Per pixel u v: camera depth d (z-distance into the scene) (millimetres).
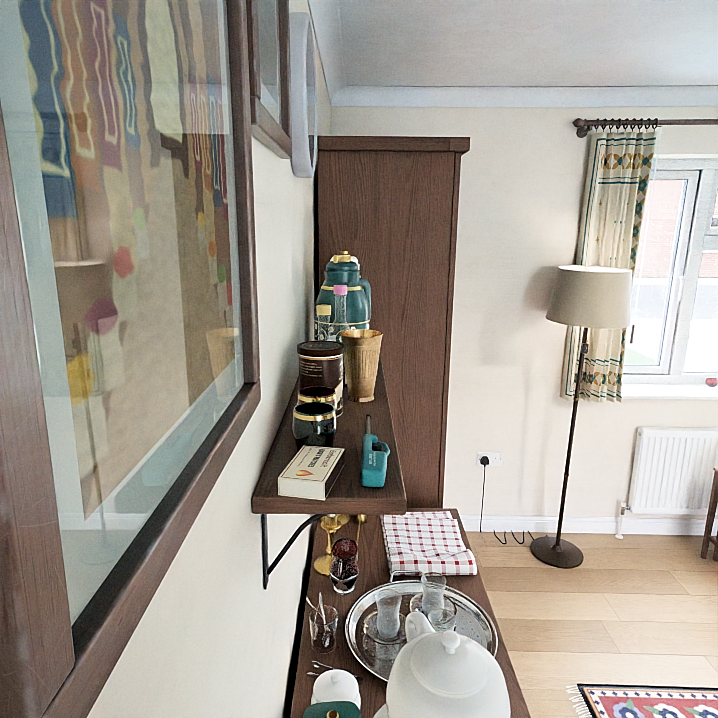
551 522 3217
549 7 1672
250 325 600
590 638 2420
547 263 2877
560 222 2828
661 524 3219
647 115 2710
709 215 3017
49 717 207
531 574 2845
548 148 2743
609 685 2172
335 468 748
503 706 545
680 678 2225
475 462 3144
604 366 2920
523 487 3181
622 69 2334
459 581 1426
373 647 1201
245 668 689
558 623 2504
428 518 1711
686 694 2140
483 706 531
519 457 3137
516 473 3160
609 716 2036
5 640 189
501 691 550
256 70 607
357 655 1157
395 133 2725
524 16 1742
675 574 2871
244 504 668
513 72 2371
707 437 3030
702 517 3225
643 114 2708
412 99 2679
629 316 2570
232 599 609
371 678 1124
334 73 2338
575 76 2437
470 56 2148
